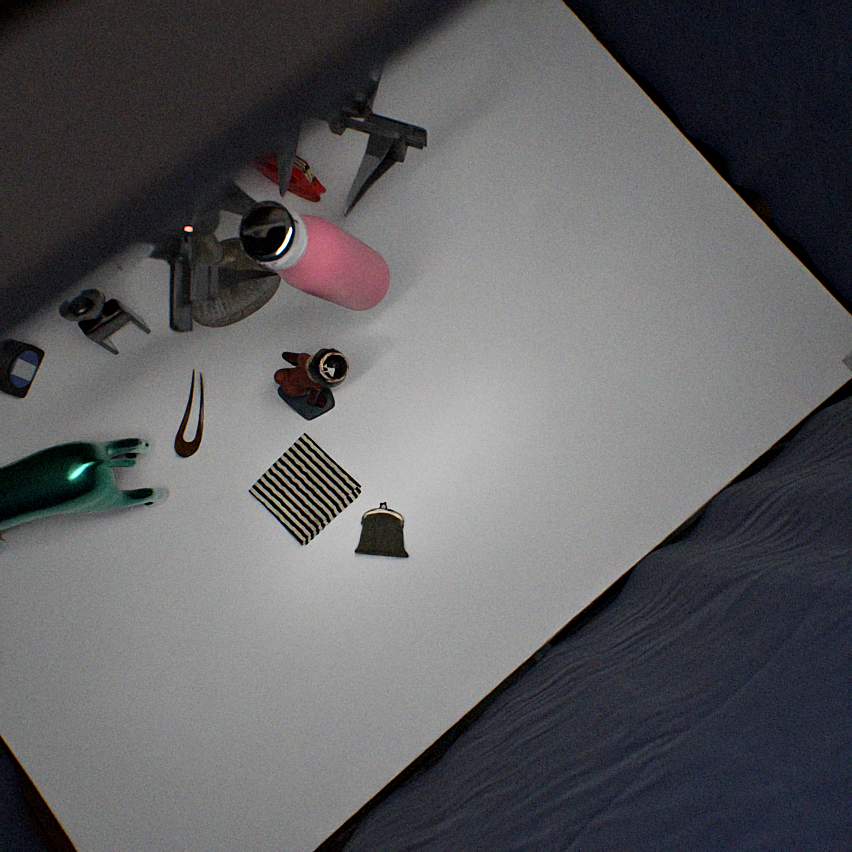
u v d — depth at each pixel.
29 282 0.120
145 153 0.122
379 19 0.127
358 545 0.969
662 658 0.696
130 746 0.939
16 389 0.976
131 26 0.125
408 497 0.995
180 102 0.123
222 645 0.960
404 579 0.978
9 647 0.954
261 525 0.985
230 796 0.932
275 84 0.124
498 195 1.067
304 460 0.995
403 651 0.964
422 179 1.068
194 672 0.954
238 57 0.125
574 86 1.096
